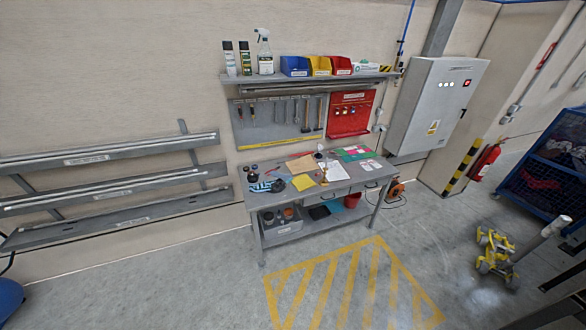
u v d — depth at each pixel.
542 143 2.362
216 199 1.747
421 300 1.733
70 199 1.267
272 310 1.636
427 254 2.100
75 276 1.792
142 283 1.768
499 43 1.947
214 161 1.711
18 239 1.357
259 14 1.245
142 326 1.514
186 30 1.161
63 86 1.101
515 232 2.373
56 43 1.001
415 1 1.559
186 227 2.015
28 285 1.712
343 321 1.590
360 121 2.040
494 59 2.007
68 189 1.370
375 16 1.513
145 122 1.352
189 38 1.187
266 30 1.198
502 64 1.956
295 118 1.700
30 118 1.124
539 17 1.671
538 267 2.013
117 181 1.458
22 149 1.188
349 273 1.910
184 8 1.105
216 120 1.521
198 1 1.109
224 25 1.213
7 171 1.064
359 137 2.191
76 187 1.389
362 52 1.640
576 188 2.141
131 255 1.960
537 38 1.706
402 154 2.232
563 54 2.742
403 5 1.542
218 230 2.209
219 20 1.191
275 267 1.934
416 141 2.190
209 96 1.408
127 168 1.479
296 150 1.971
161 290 1.728
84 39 1.030
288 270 1.914
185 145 1.344
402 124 2.071
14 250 1.316
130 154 1.249
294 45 1.422
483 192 2.970
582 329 1.581
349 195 2.377
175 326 1.523
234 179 1.896
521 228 2.426
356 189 1.772
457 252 2.130
